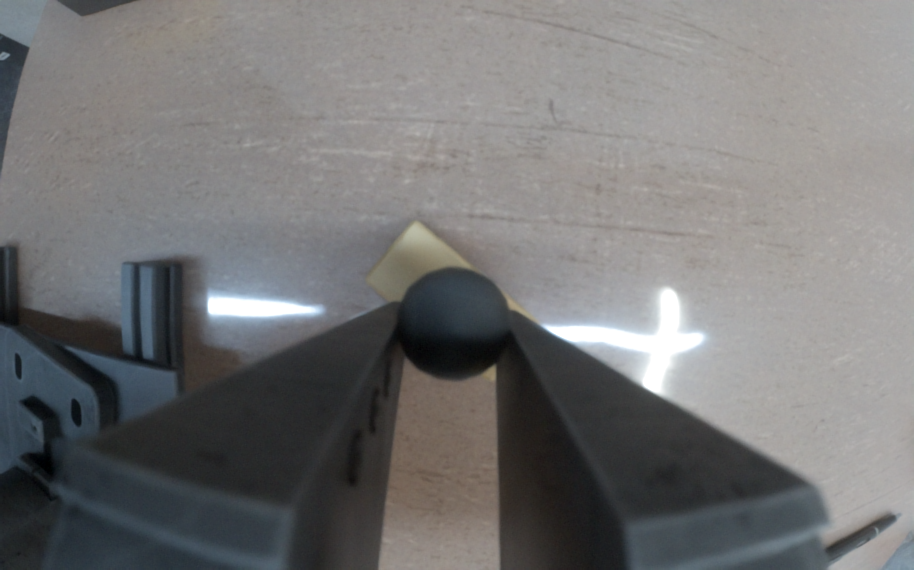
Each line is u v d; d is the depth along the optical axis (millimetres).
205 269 142
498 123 146
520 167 148
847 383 165
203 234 141
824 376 163
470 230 148
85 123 133
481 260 148
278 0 138
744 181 154
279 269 144
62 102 131
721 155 153
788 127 155
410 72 143
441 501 152
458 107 145
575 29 146
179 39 135
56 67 129
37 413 97
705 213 153
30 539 72
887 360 167
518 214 148
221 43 137
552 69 147
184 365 142
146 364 117
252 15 137
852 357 164
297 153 142
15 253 130
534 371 65
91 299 138
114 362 115
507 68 146
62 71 129
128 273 120
